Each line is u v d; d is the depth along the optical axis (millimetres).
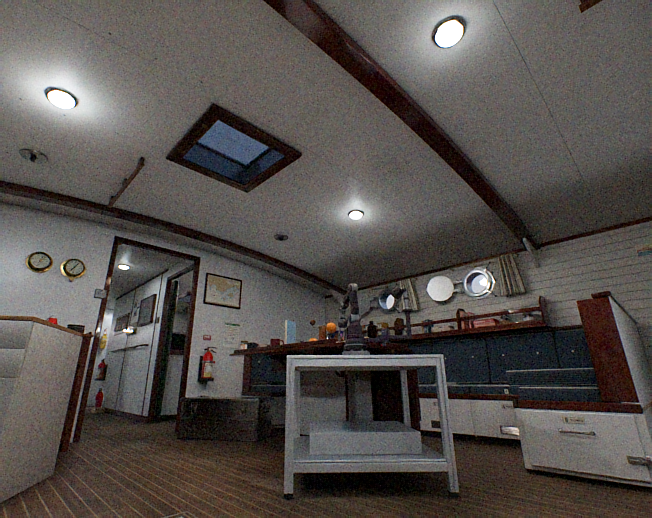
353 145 2367
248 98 1960
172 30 1546
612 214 2907
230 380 4033
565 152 2337
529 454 1917
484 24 1560
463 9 1496
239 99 1965
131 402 4779
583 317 1897
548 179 2605
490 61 1739
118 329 5955
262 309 4606
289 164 2520
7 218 2947
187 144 2297
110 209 3130
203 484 1724
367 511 1365
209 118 2070
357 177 2721
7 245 2903
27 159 2375
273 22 1534
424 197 2939
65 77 1753
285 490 1513
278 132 2243
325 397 2806
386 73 1797
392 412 2720
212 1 1433
